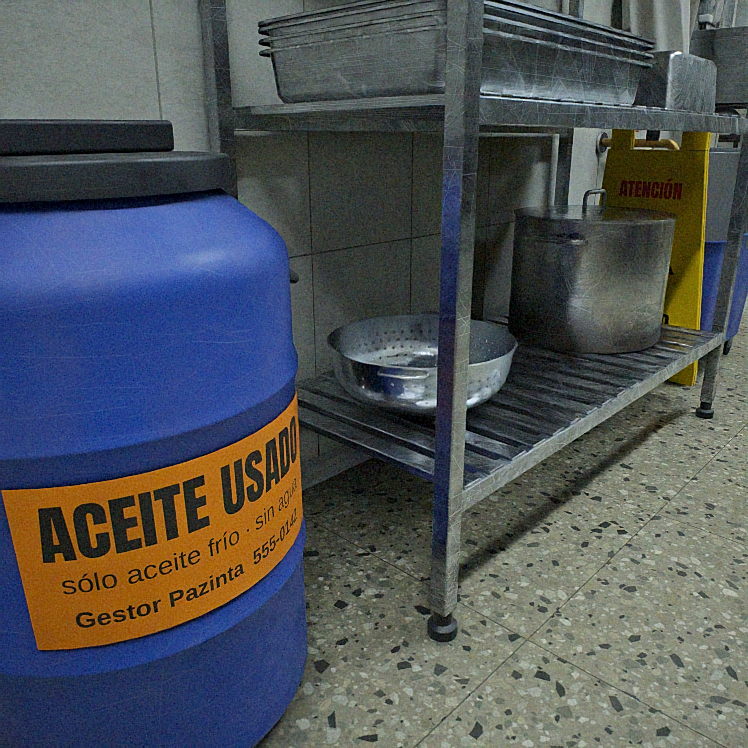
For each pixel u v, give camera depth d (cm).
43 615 49.3
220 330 49.5
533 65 77.5
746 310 235.8
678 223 143.4
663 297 125.5
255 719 62.5
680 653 78.2
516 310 131.6
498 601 87.7
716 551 97.7
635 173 146.8
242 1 89.2
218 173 54.0
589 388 106.4
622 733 67.6
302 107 79.2
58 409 44.5
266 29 80.7
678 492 114.3
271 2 92.5
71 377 44.1
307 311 111.0
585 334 121.9
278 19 78.9
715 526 104.1
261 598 59.3
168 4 82.0
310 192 105.7
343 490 116.0
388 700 72.1
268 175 99.0
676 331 138.7
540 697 72.3
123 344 44.8
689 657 77.6
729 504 110.3
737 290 170.5
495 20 67.8
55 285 42.4
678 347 126.7
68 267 43.0
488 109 62.9
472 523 105.7
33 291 42.1
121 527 48.4
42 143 53.3
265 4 91.9
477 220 139.8
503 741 67.0
